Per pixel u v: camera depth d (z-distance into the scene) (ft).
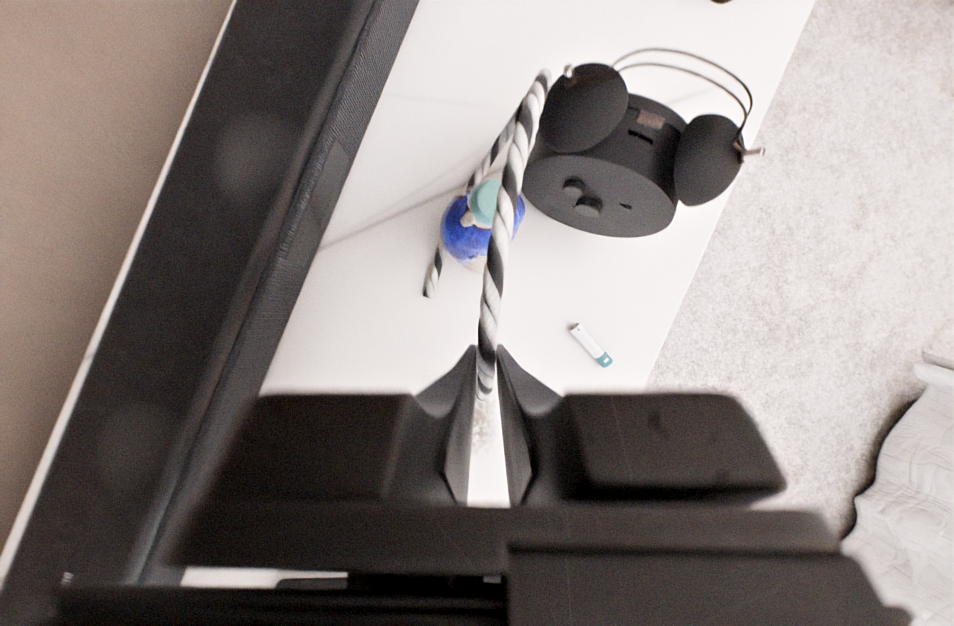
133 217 0.921
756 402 3.337
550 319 0.894
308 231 0.762
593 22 0.877
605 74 0.480
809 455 3.363
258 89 0.665
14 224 0.704
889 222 3.322
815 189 3.297
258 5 0.661
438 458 0.190
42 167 0.708
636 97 0.538
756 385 3.333
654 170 0.549
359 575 0.218
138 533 0.683
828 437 3.363
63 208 0.770
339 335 0.882
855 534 3.246
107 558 0.681
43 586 0.679
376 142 0.872
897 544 2.959
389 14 0.729
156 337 0.672
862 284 3.332
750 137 0.894
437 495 0.191
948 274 3.349
